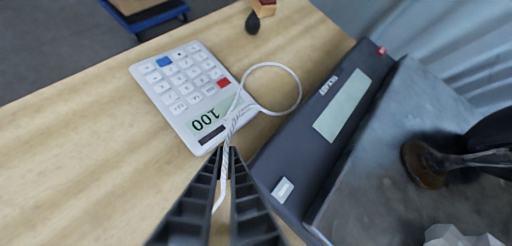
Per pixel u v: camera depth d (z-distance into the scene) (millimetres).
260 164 148
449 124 210
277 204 141
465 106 235
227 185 181
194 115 182
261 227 64
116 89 188
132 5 1013
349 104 204
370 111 195
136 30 1047
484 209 172
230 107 192
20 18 1021
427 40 1288
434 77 242
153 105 192
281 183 144
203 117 183
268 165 150
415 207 151
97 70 190
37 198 139
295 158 159
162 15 1107
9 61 922
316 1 1546
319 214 127
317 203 139
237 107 197
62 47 1022
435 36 1243
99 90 183
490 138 145
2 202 133
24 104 161
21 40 977
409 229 142
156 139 179
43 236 132
